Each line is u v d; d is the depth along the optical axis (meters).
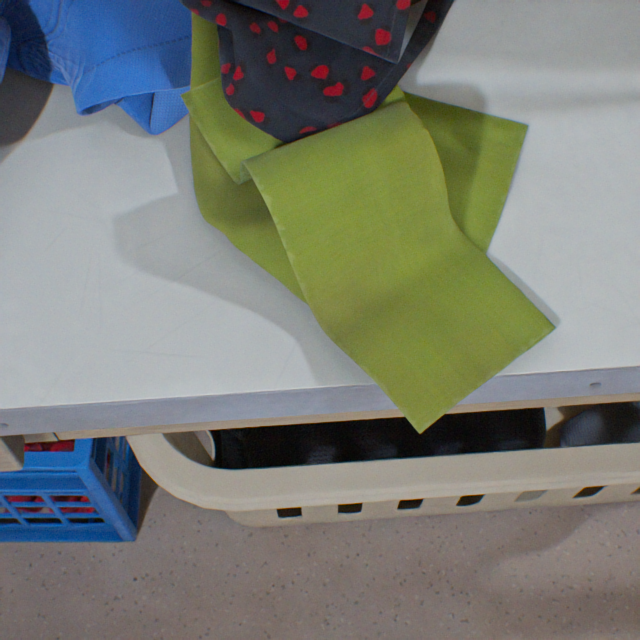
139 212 0.481
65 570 1.281
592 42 0.516
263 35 0.473
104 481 1.112
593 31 0.519
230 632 1.253
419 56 0.513
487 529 1.299
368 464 0.987
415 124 0.443
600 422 1.291
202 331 0.459
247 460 1.241
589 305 0.463
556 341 0.456
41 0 0.496
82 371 0.452
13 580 1.277
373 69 0.489
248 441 1.246
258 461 1.232
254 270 0.470
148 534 1.298
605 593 1.270
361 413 0.597
